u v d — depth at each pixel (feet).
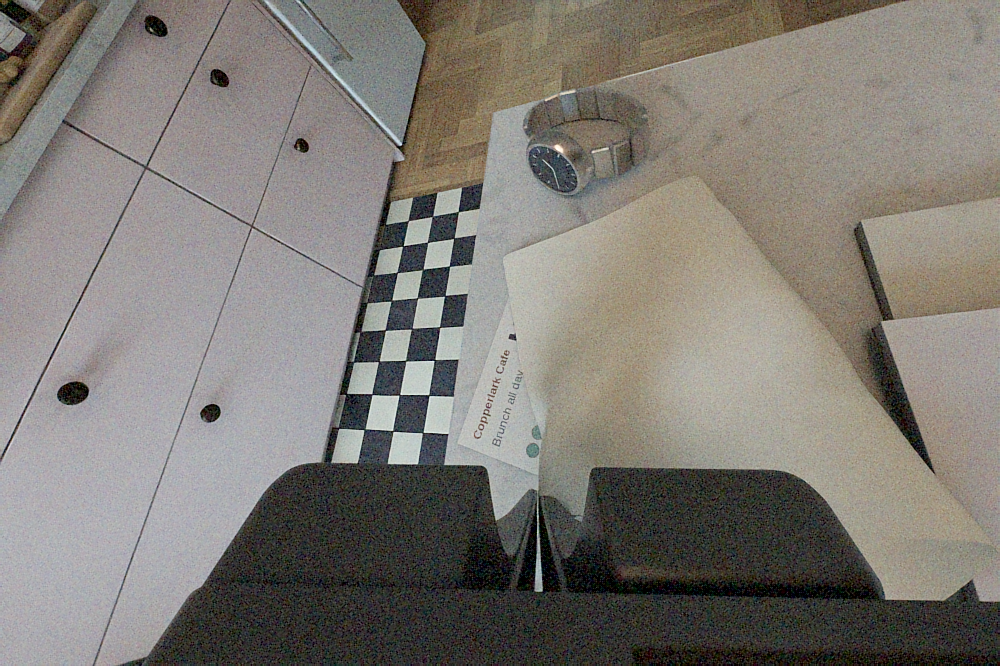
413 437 4.104
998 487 0.382
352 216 4.803
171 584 2.962
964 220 0.494
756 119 0.676
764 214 0.614
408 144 5.858
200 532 3.155
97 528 2.632
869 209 0.563
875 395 0.487
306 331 4.134
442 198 5.196
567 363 0.582
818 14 4.128
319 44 4.519
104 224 2.782
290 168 4.109
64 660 2.451
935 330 0.442
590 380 0.529
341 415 4.549
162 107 3.143
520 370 0.665
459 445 0.663
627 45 4.959
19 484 2.349
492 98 5.537
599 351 0.565
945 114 0.570
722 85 0.724
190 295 3.220
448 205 5.110
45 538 2.424
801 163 0.621
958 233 0.492
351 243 4.758
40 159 2.528
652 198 0.664
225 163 3.539
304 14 4.367
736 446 0.488
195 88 3.365
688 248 0.587
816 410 0.446
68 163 2.641
